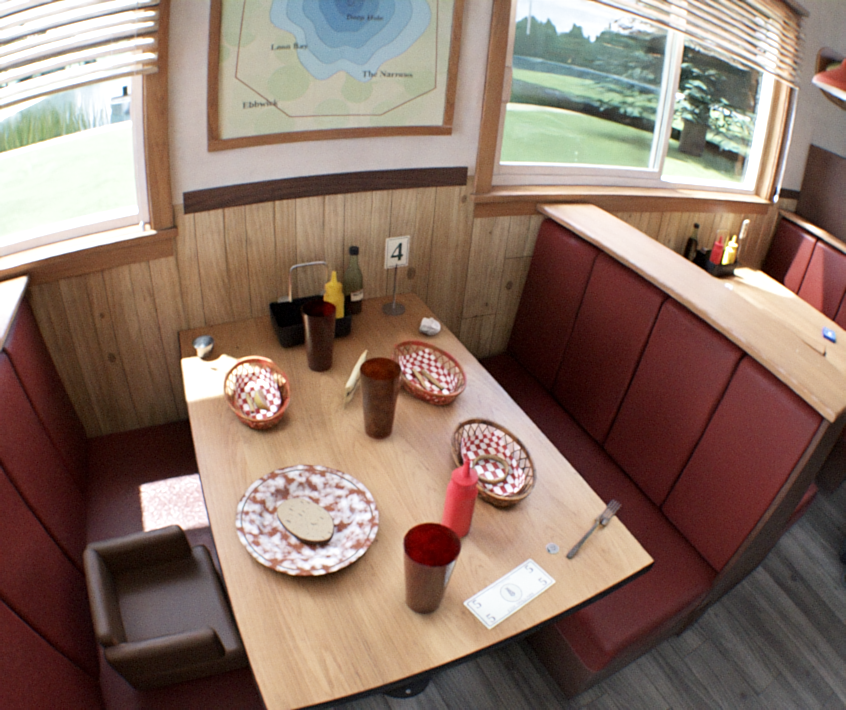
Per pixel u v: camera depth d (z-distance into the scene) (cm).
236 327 146.9
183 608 94.5
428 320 151.4
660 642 142.4
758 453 107.6
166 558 102.6
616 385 151.4
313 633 75.2
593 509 101.6
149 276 131.5
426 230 162.8
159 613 92.1
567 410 172.5
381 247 159.4
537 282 180.3
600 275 153.5
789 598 154.1
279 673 68.1
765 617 148.7
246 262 143.1
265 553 85.0
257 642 72.2
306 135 128.8
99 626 75.4
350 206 147.9
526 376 189.7
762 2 171.0
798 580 160.9
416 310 161.9
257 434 112.5
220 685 88.2
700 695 126.0
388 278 166.4
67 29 83.1
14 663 51.1
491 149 154.8
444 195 158.7
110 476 131.6
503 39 135.3
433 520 97.7
